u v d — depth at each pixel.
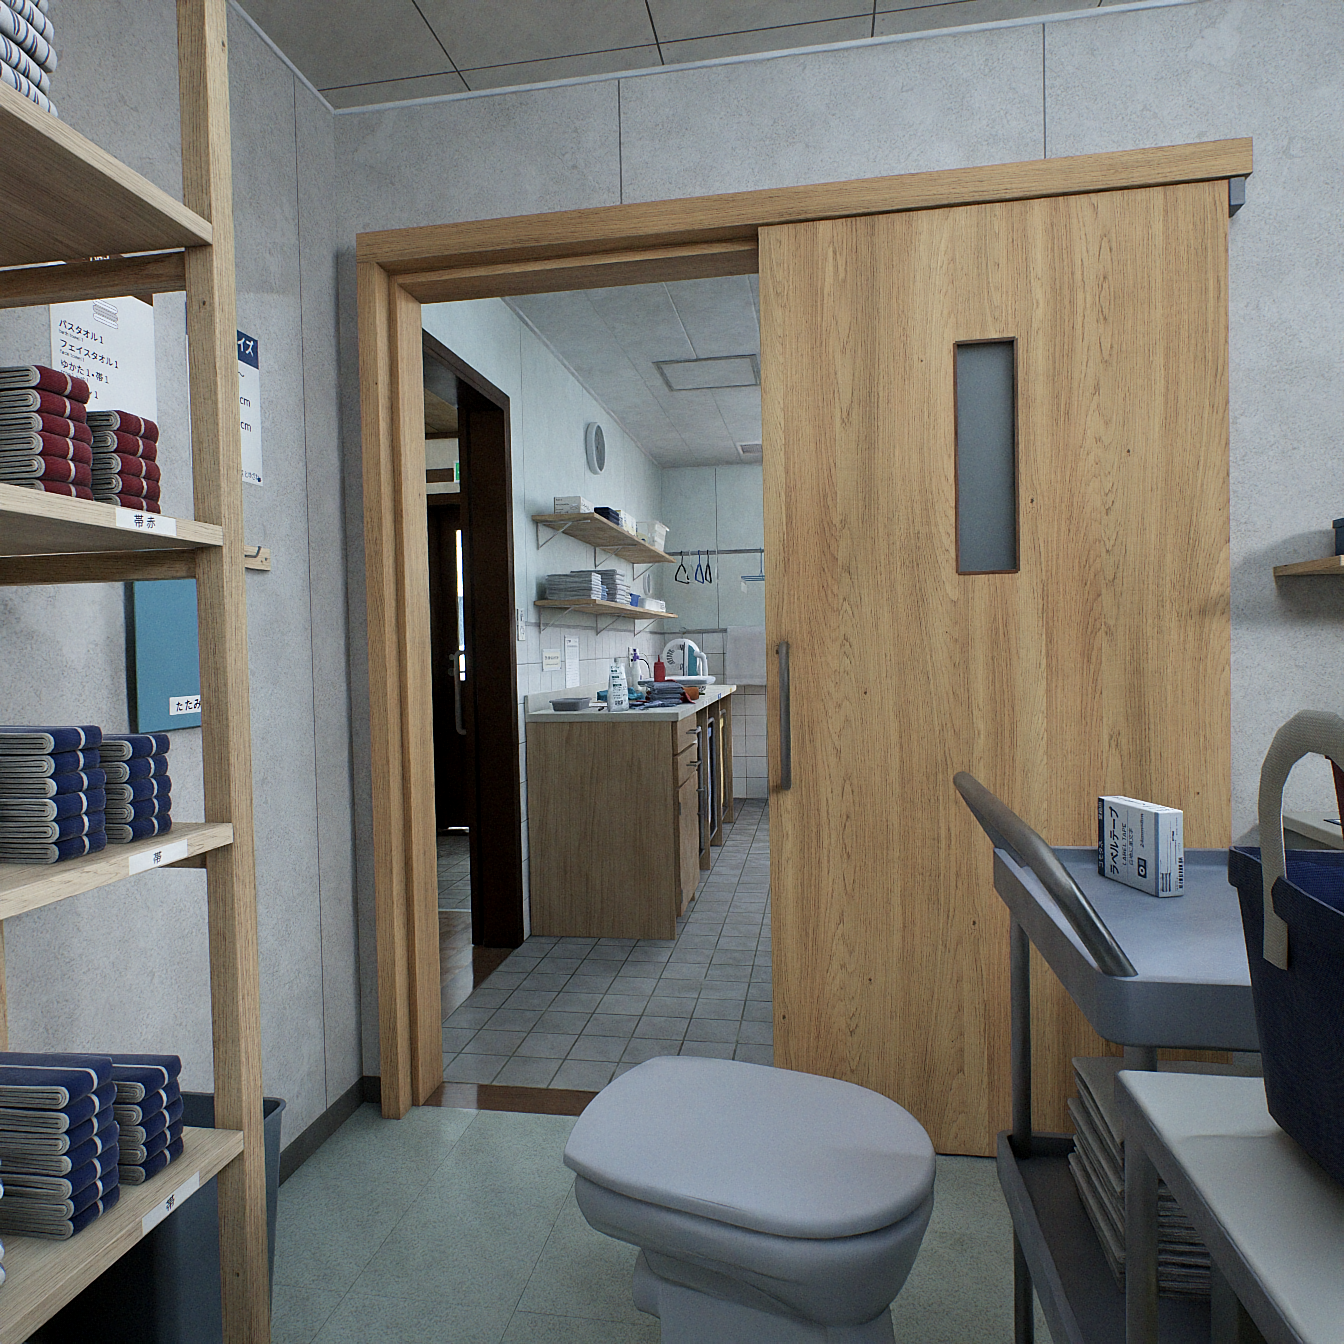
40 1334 1.277
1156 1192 0.655
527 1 1.766
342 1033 2.086
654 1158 1.159
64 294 1.108
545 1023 2.607
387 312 2.088
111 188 0.926
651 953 3.185
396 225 2.095
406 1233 1.677
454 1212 1.737
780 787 1.925
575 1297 1.502
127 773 0.967
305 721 1.958
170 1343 1.227
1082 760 1.820
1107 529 1.799
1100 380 1.793
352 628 2.144
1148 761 1.799
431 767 2.236
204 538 1.034
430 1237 1.664
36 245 1.050
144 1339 1.223
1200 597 1.774
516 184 2.043
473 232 1.991
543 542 3.668
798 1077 1.368
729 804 5.509
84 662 1.373
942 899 1.875
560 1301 1.494
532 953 3.211
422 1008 2.163
